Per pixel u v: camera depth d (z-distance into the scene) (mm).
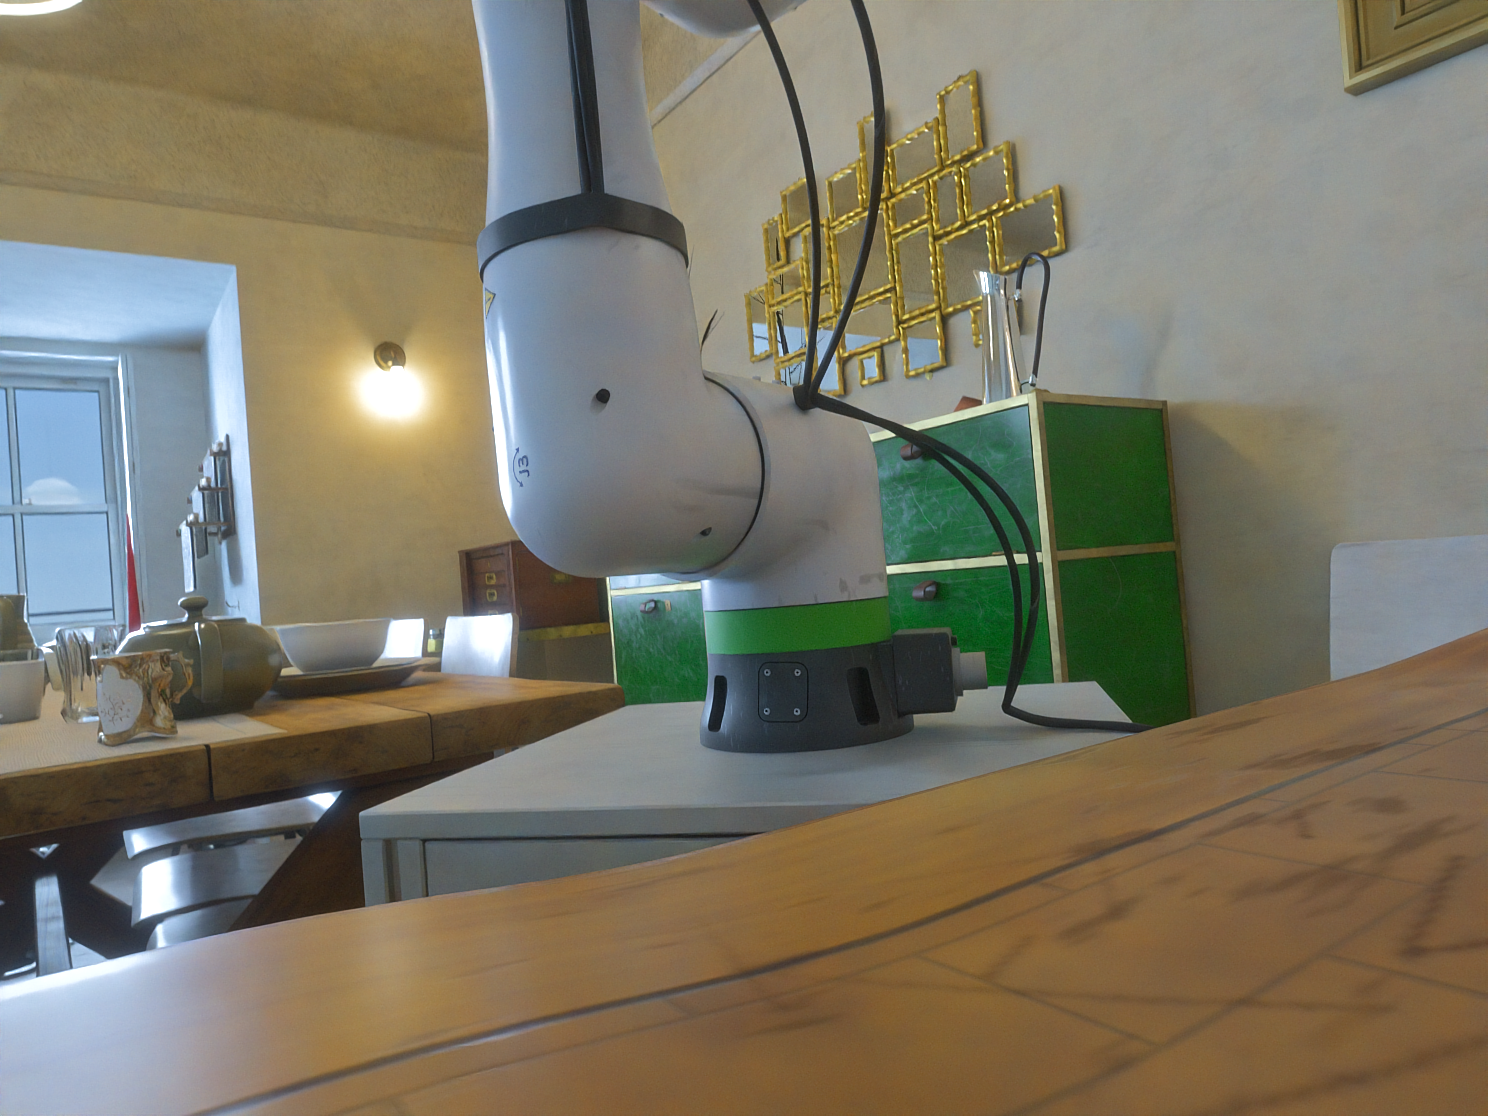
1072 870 213
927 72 2152
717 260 2873
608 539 514
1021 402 1519
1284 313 1553
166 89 3389
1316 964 156
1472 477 1357
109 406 4525
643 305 517
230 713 1014
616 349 507
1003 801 279
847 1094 122
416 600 3803
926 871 221
